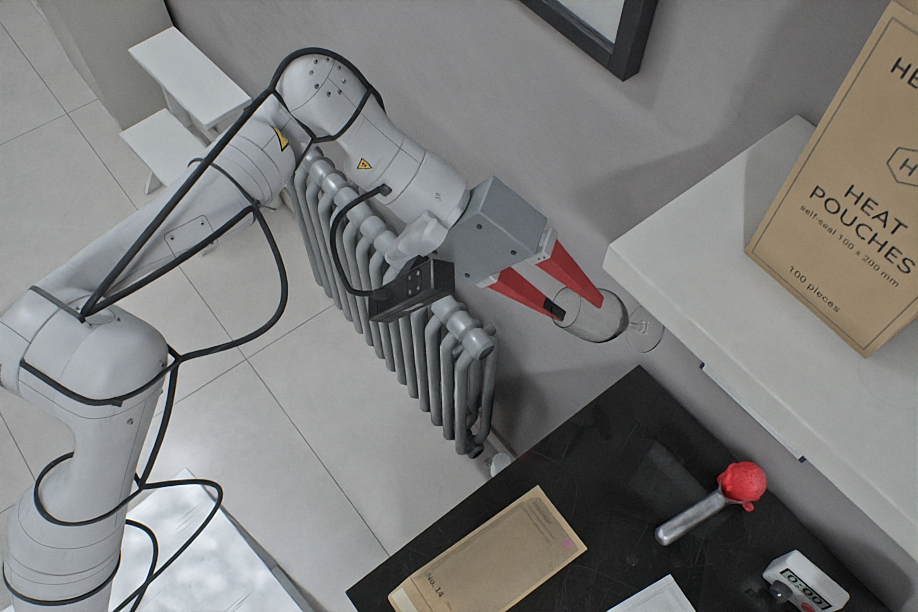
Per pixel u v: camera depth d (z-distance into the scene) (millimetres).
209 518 843
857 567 928
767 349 516
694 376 989
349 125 685
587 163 918
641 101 777
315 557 1810
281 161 652
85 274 563
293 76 661
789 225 505
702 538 938
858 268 475
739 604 899
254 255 2256
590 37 751
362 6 1180
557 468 985
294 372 2059
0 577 1792
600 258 1017
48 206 2353
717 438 1029
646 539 938
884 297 470
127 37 2173
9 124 2529
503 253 769
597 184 925
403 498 1881
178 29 2273
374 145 705
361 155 704
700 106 714
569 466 986
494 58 956
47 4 2106
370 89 702
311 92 662
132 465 608
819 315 526
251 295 2185
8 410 2007
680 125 750
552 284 1178
